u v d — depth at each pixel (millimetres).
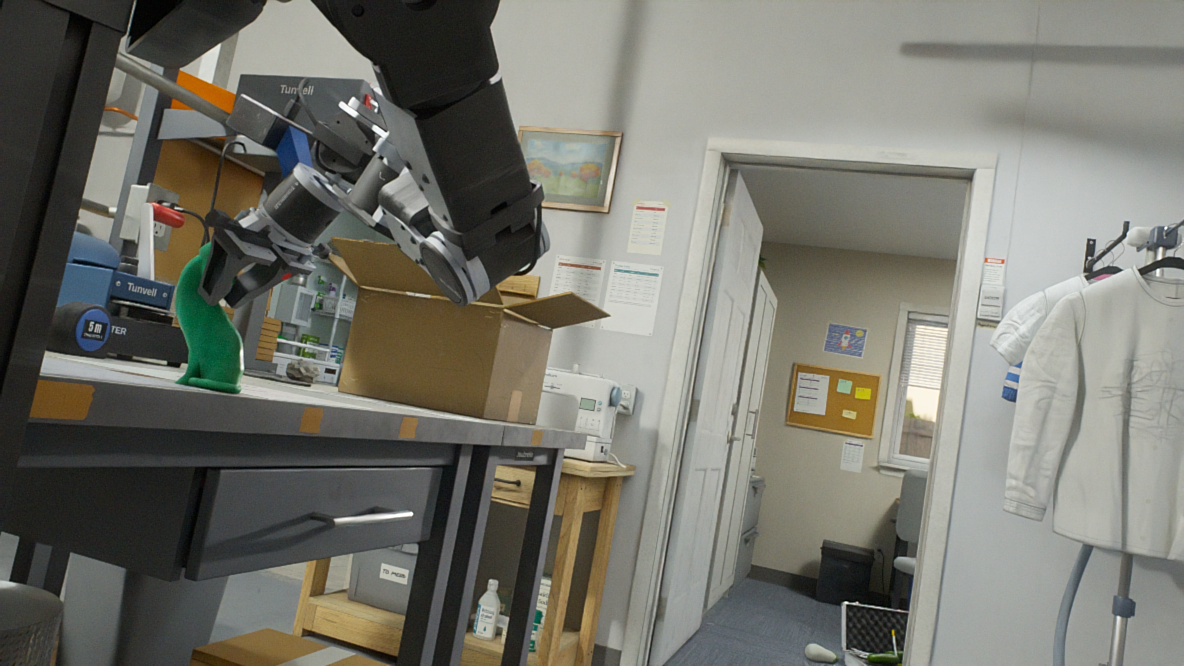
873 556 5350
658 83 3358
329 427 882
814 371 5910
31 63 327
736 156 3231
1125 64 2842
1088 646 2626
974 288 2868
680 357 3150
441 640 1323
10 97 323
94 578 1604
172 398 678
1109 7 2885
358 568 2946
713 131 3257
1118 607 1925
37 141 330
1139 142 2794
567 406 3273
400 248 675
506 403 1503
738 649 3802
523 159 555
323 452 943
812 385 5899
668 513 3169
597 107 3425
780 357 6010
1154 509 1837
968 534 2776
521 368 1546
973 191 2931
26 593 1283
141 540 805
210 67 2049
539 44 3552
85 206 1530
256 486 852
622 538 3129
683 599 3513
